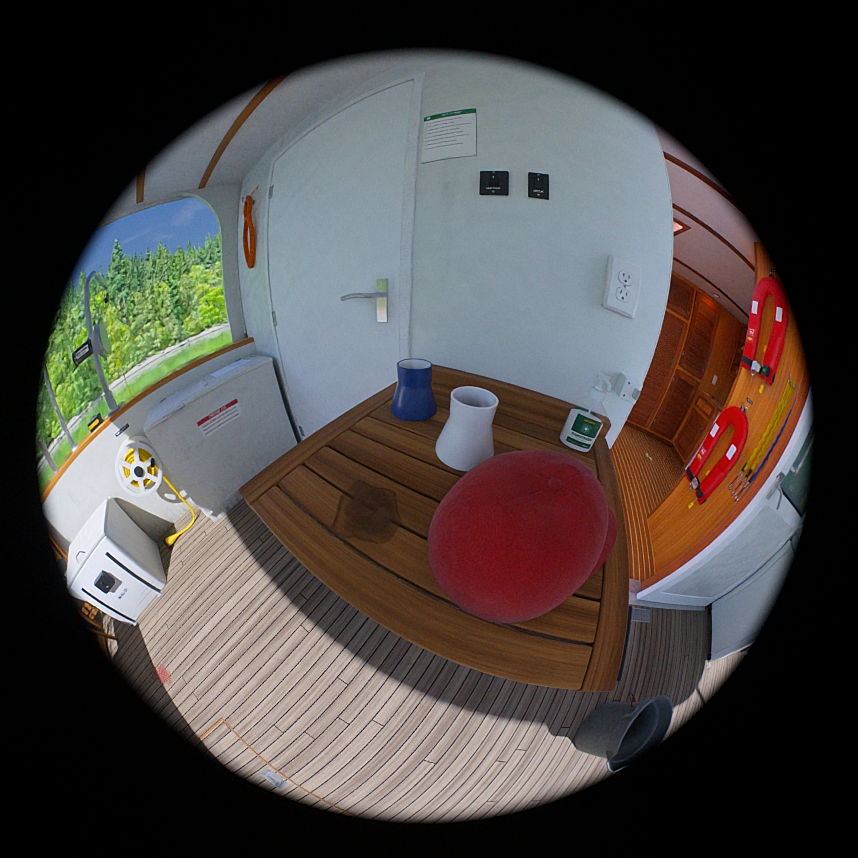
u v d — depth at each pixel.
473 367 0.545
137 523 0.453
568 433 0.360
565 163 0.136
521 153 0.162
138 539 0.385
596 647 0.103
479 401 0.327
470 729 0.263
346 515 0.246
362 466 0.316
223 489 0.881
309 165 0.303
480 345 0.504
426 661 0.530
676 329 1.096
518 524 0.147
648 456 1.533
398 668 0.499
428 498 0.276
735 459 0.274
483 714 0.318
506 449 0.361
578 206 0.200
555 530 0.133
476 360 0.531
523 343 0.448
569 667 0.095
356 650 0.543
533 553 0.130
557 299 0.354
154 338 21.747
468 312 0.471
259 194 0.428
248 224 0.529
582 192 0.171
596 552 0.122
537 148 0.134
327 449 0.342
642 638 0.372
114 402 0.322
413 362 0.423
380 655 0.539
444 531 0.191
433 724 0.294
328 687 0.384
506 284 0.391
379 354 0.668
